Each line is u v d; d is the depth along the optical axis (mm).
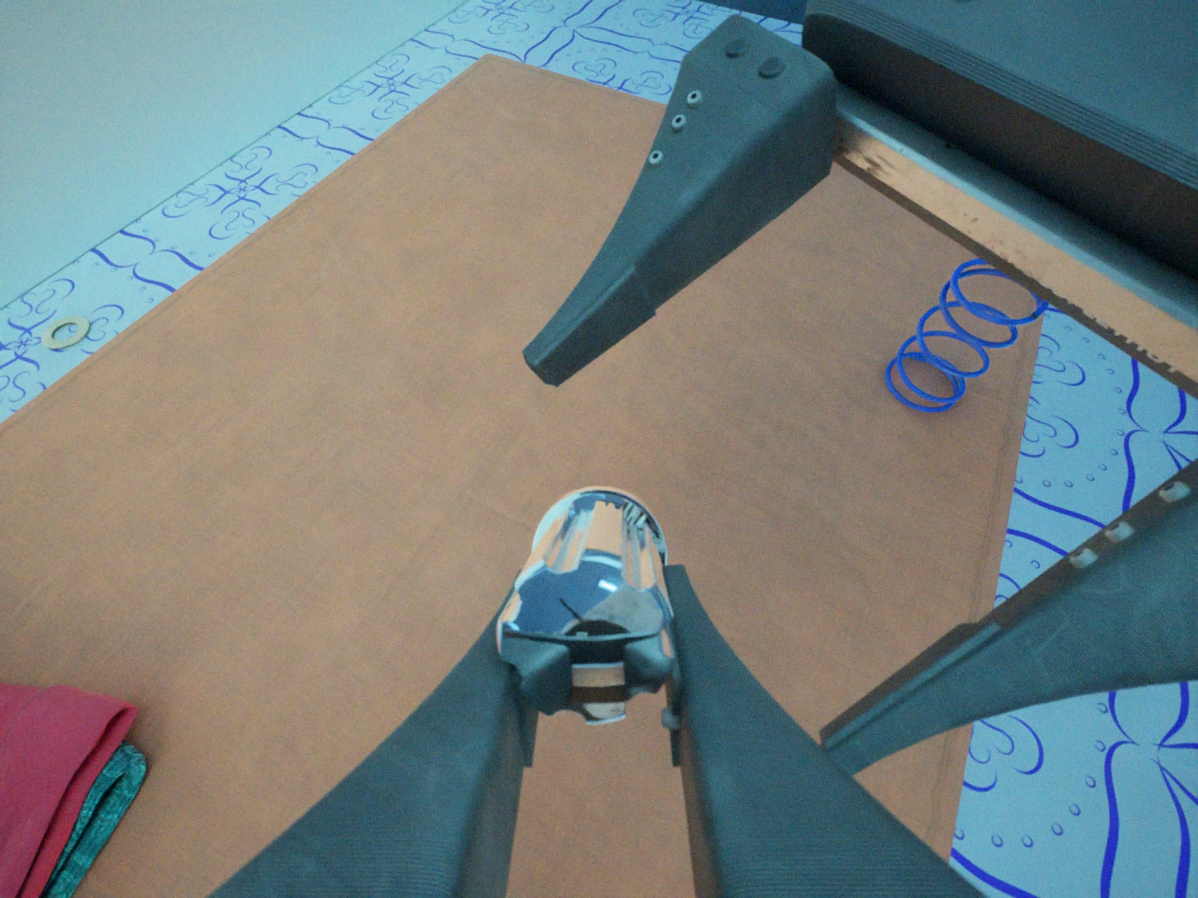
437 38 750
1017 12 82
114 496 394
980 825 295
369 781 56
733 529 382
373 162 602
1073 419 431
